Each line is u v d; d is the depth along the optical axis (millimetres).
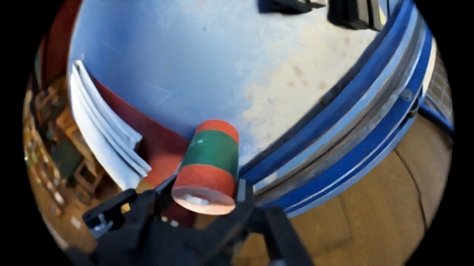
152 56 118
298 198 176
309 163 212
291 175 231
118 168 131
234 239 55
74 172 1250
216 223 57
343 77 124
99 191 1780
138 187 1943
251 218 72
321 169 181
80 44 78
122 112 159
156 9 86
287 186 220
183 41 112
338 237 268
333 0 72
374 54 83
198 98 150
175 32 105
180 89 143
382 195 222
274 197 229
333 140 181
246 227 74
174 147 194
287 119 162
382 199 214
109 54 106
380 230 152
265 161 176
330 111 123
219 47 117
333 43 103
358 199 301
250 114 160
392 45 56
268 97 147
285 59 121
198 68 129
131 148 146
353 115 103
